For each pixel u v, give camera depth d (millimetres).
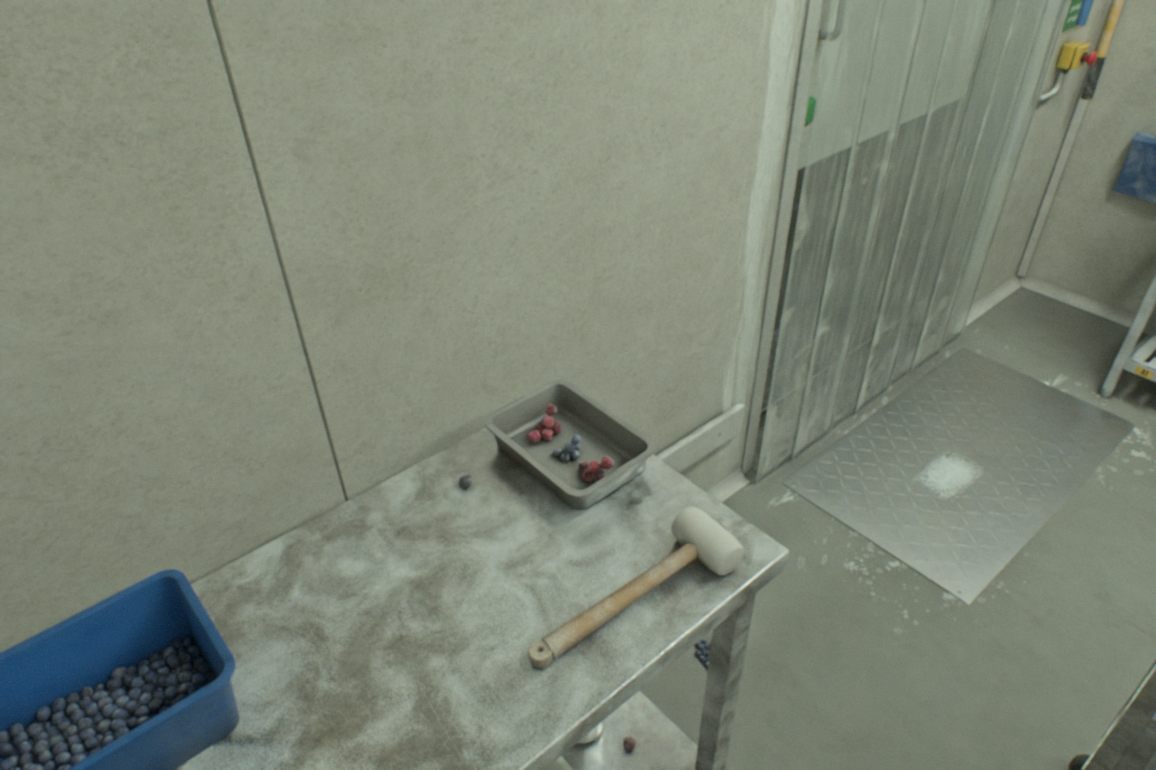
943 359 2915
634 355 1817
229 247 1091
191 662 989
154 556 1234
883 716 1832
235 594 1073
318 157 1115
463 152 1268
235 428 1225
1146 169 2776
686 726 1823
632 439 1247
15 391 996
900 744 1779
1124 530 2256
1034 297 3236
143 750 830
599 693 947
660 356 1887
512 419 1307
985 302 3190
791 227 2259
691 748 1523
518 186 1373
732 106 1647
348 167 1152
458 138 1250
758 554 1109
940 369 2861
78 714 909
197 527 1261
